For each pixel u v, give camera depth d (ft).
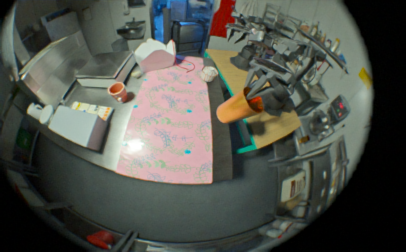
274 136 1.235
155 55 1.587
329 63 1.369
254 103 0.803
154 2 18.473
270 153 3.308
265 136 1.251
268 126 1.358
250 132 1.383
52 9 2.128
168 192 2.546
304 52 0.510
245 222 1.221
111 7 4.013
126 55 1.693
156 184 2.727
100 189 2.193
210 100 1.543
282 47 0.544
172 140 1.151
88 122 0.929
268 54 0.639
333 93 1.323
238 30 1.509
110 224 1.068
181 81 1.763
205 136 1.191
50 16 1.790
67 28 3.374
